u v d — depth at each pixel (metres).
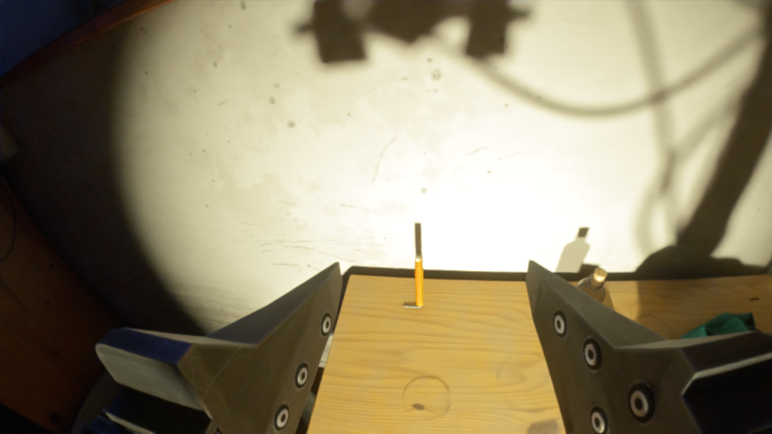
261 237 0.533
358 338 0.429
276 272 0.590
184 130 0.416
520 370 0.363
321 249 0.526
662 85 0.269
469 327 0.421
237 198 0.484
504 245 0.457
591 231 0.413
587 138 0.331
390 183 0.421
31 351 0.613
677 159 0.316
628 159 0.334
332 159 0.412
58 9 0.531
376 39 0.308
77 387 0.746
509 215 0.421
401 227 0.467
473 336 0.410
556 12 0.256
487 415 0.328
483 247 0.466
